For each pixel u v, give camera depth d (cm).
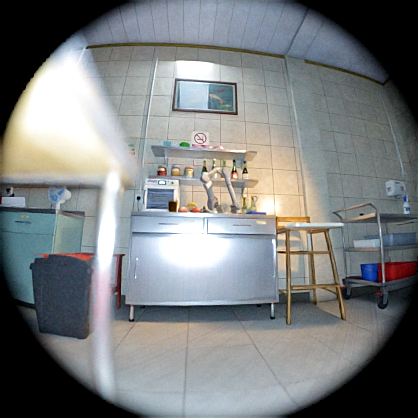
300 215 213.5
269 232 159.1
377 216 161.2
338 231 214.4
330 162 232.1
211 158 213.5
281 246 204.2
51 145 24.2
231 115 231.1
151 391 65.2
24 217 142.0
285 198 215.9
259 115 235.3
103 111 21.7
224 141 222.9
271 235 160.1
